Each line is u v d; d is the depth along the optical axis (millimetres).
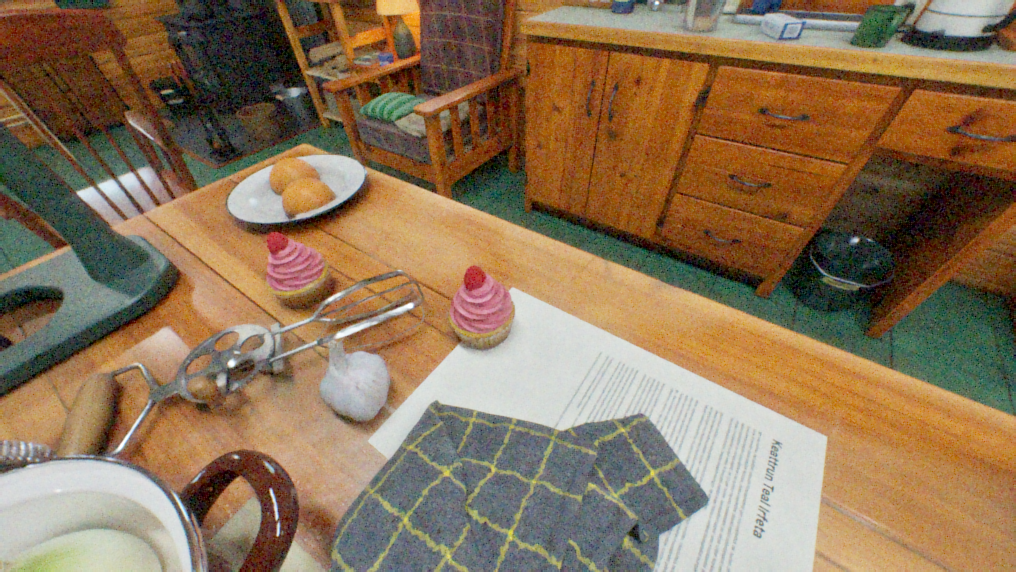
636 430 279
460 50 1986
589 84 1422
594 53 1344
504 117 2081
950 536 236
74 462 190
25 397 337
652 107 1341
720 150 1296
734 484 262
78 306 383
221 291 424
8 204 1049
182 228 518
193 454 293
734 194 1357
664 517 242
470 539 208
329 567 238
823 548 235
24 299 415
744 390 312
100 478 192
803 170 1191
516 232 479
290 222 480
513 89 2021
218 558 194
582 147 1603
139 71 3320
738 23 1222
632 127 1426
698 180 1402
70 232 376
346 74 2569
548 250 451
